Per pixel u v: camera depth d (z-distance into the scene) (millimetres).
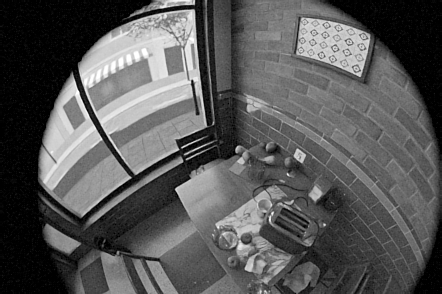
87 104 379
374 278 576
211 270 794
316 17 188
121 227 1197
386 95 230
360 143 465
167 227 1402
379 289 514
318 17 182
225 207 757
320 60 371
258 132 1099
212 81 873
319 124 619
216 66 784
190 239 914
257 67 685
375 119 338
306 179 880
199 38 566
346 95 397
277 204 568
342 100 431
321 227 678
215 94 985
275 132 941
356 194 604
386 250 466
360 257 699
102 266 955
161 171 1164
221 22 474
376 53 138
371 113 341
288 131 836
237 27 512
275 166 941
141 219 1379
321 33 254
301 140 787
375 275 566
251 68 729
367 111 354
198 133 1054
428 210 173
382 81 207
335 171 679
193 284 726
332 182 734
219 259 593
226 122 1297
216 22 460
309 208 753
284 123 824
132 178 1065
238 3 316
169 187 1396
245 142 1348
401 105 188
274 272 554
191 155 1155
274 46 487
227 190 821
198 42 592
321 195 687
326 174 748
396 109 221
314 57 381
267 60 594
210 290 1045
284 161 973
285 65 541
